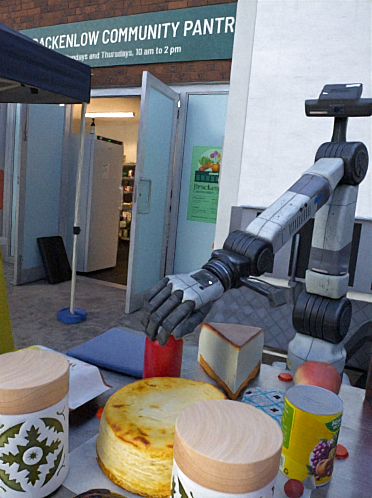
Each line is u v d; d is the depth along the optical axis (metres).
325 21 1.955
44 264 4.725
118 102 6.745
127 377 0.735
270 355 3.177
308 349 0.955
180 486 0.345
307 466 0.483
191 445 0.333
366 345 1.994
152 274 4.321
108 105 7.074
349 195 0.900
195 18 4.074
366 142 1.925
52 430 0.426
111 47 4.531
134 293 3.926
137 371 0.733
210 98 4.222
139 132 3.653
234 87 2.178
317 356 0.935
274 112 2.101
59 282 4.785
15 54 2.556
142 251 4.015
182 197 4.455
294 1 2.009
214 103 4.208
